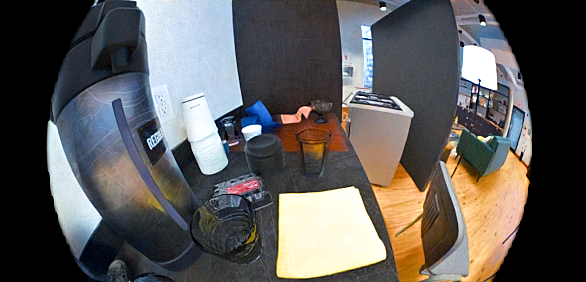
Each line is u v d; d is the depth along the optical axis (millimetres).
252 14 525
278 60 660
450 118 648
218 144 343
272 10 508
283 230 188
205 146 308
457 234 133
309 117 694
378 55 1835
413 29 764
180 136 367
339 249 144
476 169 736
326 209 216
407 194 1118
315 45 594
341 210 209
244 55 659
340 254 135
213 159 333
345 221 189
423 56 807
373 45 1900
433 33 511
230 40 582
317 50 607
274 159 308
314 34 563
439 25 378
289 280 125
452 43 346
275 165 316
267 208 241
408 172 1372
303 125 599
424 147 1071
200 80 435
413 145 1285
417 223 793
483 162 586
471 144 877
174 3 175
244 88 760
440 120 789
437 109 812
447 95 635
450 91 584
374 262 116
